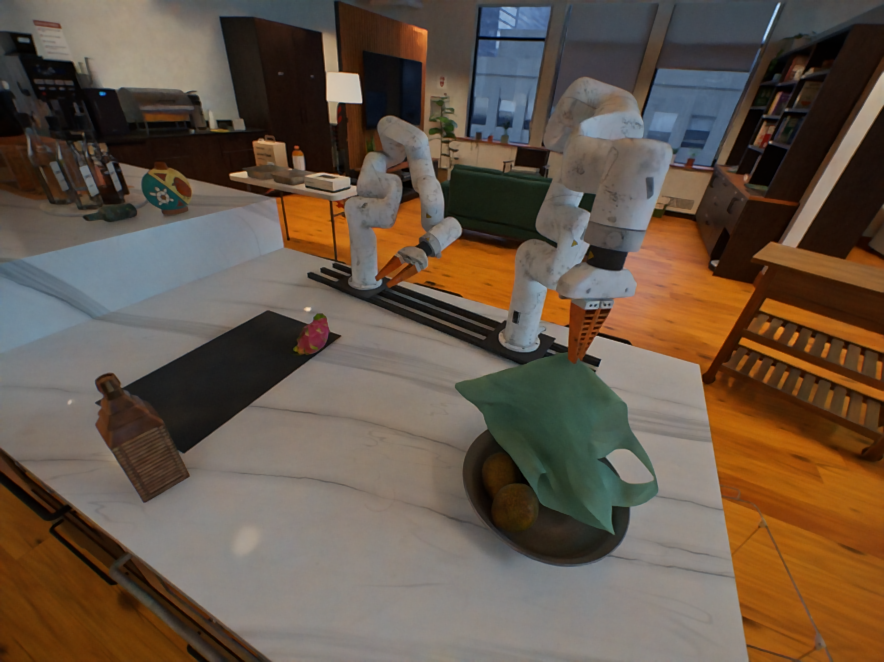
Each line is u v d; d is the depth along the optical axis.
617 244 0.475
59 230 1.147
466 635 0.542
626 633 0.557
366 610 0.559
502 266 3.967
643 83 5.757
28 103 3.207
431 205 1.156
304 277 1.485
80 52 3.681
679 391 1.044
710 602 0.600
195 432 0.810
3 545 1.383
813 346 2.152
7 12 3.215
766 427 2.184
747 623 1.335
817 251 3.675
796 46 4.423
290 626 0.537
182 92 4.256
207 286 1.369
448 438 0.847
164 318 1.175
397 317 1.276
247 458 0.767
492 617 0.563
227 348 1.065
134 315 1.178
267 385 0.948
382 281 1.442
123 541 0.617
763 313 2.460
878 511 1.759
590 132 0.603
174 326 1.142
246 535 0.638
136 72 4.115
